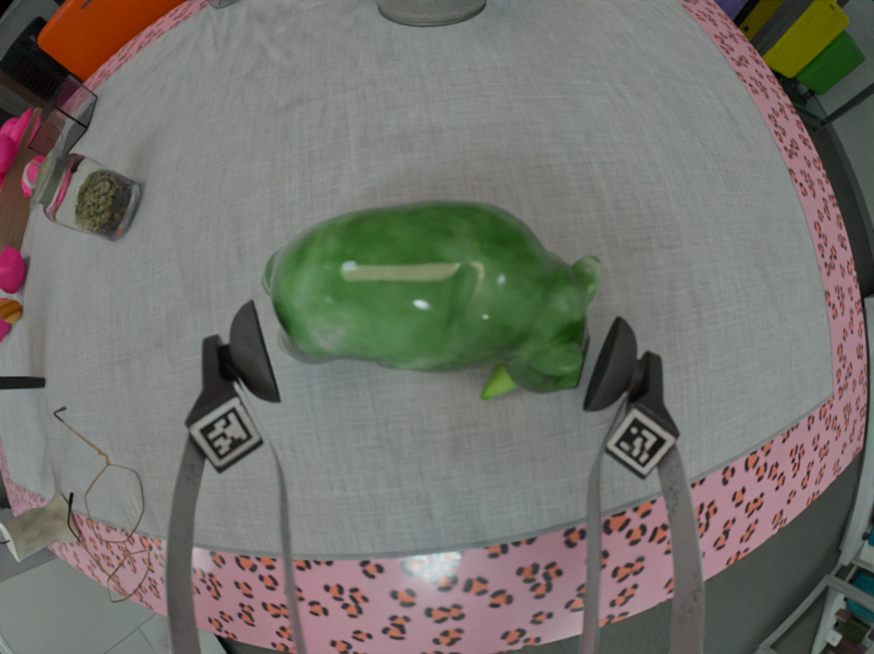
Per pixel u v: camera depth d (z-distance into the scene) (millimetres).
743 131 176
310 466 171
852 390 160
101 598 384
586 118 179
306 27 191
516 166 178
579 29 184
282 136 184
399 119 182
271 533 170
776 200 172
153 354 178
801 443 161
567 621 162
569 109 179
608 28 184
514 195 177
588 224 175
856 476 760
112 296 183
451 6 166
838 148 847
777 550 780
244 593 168
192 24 203
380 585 167
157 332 179
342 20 190
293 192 181
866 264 830
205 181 184
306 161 182
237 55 193
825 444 159
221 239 181
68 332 184
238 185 183
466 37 185
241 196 182
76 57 260
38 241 195
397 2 162
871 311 716
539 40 184
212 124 188
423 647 163
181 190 185
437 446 170
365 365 174
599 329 171
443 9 168
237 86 189
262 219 180
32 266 193
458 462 170
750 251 171
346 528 169
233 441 89
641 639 790
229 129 186
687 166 175
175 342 178
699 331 169
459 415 171
